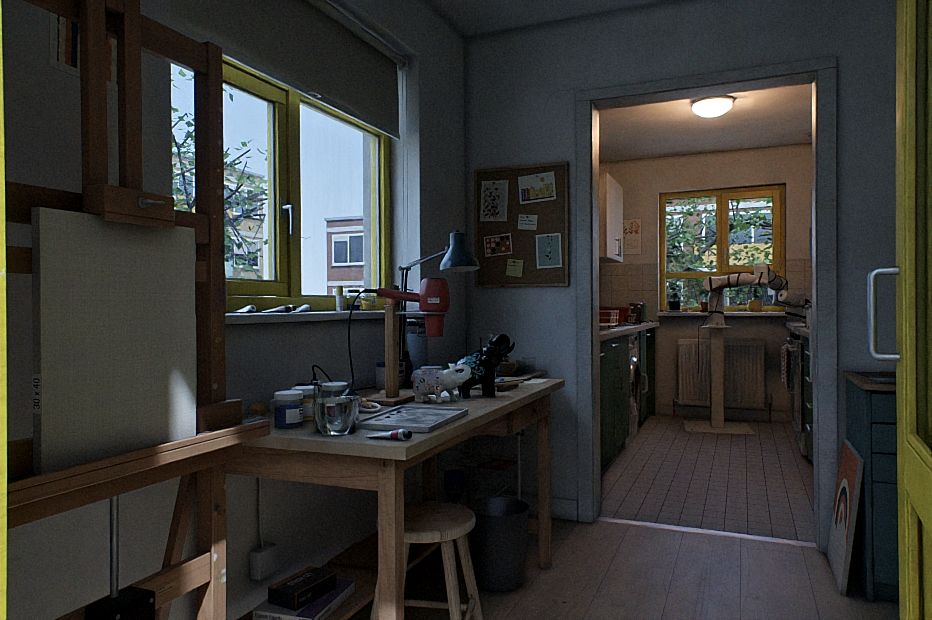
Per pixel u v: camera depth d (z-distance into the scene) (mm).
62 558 1418
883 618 2260
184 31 1830
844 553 2449
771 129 5372
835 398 2823
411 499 2894
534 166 3328
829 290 2829
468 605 1919
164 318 1206
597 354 3322
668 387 6318
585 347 3234
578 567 2688
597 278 3331
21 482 915
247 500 1939
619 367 4257
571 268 3274
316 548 2250
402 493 1527
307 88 2342
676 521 3252
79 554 1454
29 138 1357
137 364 1153
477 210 3455
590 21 3232
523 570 2520
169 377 1216
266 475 1648
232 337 1884
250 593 1951
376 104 2799
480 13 3198
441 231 3197
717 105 4501
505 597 2417
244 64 2050
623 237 6470
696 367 6119
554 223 3295
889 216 2757
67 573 1429
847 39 2814
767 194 6038
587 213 3228
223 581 1404
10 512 976
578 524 3211
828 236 2830
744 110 4837
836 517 2698
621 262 6144
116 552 1146
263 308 2230
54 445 1016
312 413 1775
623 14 3171
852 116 2807
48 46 1396
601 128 5287
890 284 2757
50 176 1396
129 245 1139
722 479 4026
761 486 3871
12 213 1009
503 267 3400
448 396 2232
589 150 3223
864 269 2792
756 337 6020
